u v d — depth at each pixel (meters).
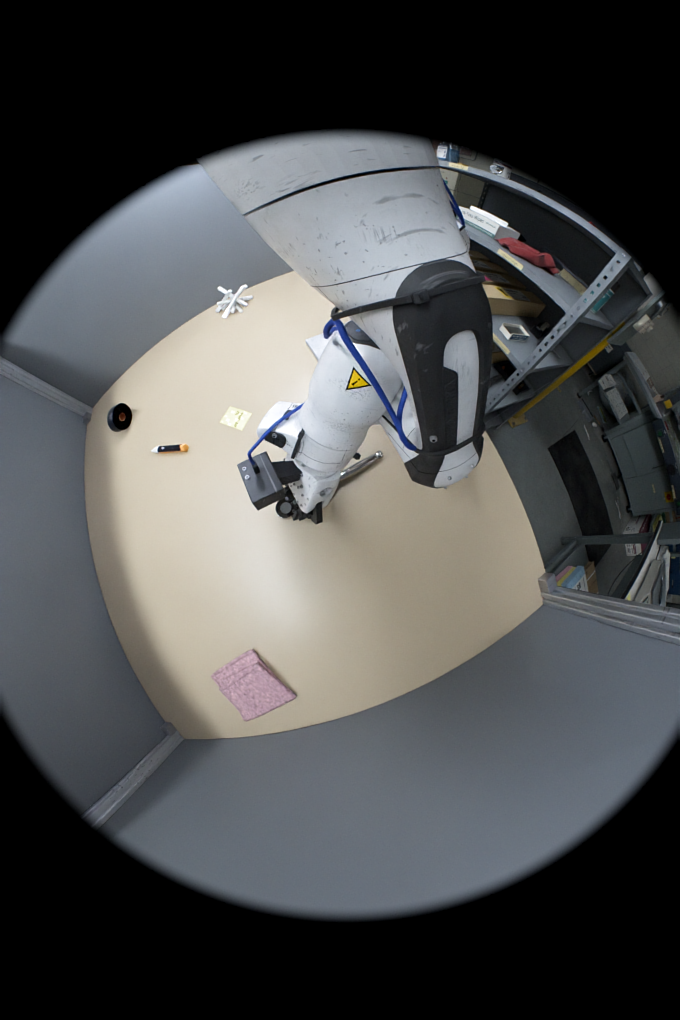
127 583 0.480
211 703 0.451
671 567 0.807
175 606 0.471
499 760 0.164
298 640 0.459
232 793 0.221
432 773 0.202
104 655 0.380
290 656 0.457
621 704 0.086
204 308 0.534
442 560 0.462
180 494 0.490
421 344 0.087
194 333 0.534
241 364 0.511
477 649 0.445
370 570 0.465
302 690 0.450
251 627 0.464
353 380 0.170
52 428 0.328
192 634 0.465
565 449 1.347
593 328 0.326
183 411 0.507
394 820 0.134
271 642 0.460
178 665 0.460
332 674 0.452
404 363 0.107
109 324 0.303
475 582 0.456
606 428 1.352
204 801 0.182
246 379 0.506
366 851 0.085
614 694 0.111
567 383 1.395
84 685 0.248
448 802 0.136
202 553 0.478
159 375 0.525
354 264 0.059
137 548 0.485
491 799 0.108
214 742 0.421
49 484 0.329
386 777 0.227
